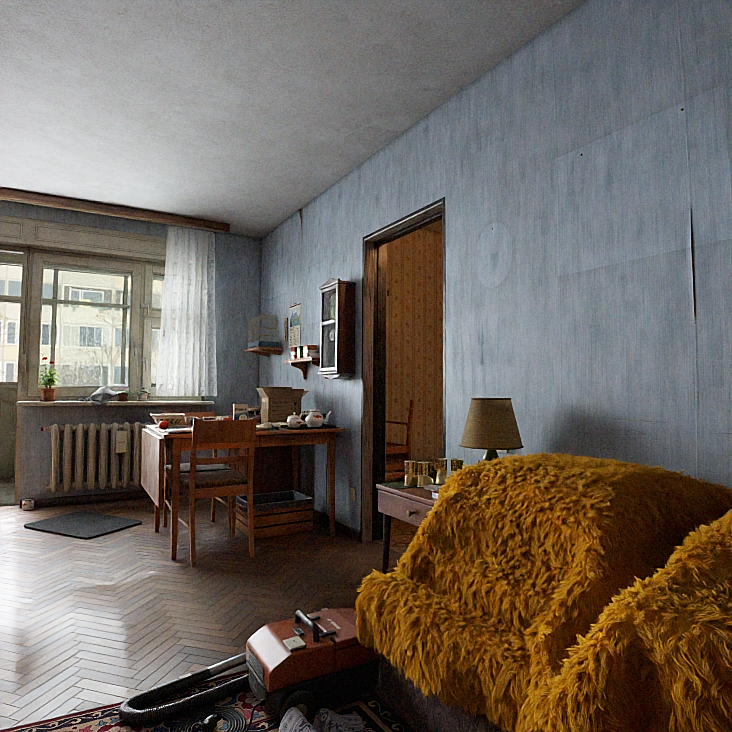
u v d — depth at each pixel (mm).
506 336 2297
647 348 1725
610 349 1848
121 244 4564
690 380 1597
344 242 3679
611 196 1856
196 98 2692
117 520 3724
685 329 1615
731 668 692
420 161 2901
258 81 2545
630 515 1167
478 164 2483
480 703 1148
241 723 1464
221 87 2594
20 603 2268
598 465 1477
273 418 3797
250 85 2579
